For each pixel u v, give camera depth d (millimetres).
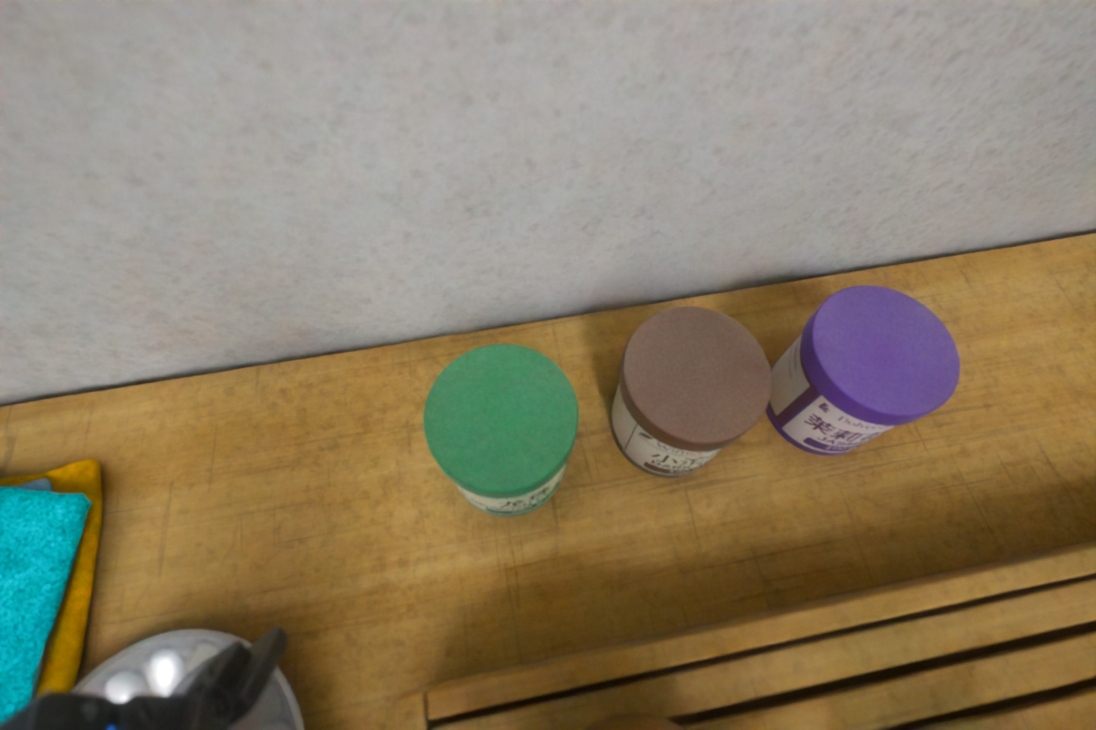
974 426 392
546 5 220
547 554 351
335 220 304
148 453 374
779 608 337
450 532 356
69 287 311
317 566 346
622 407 337
